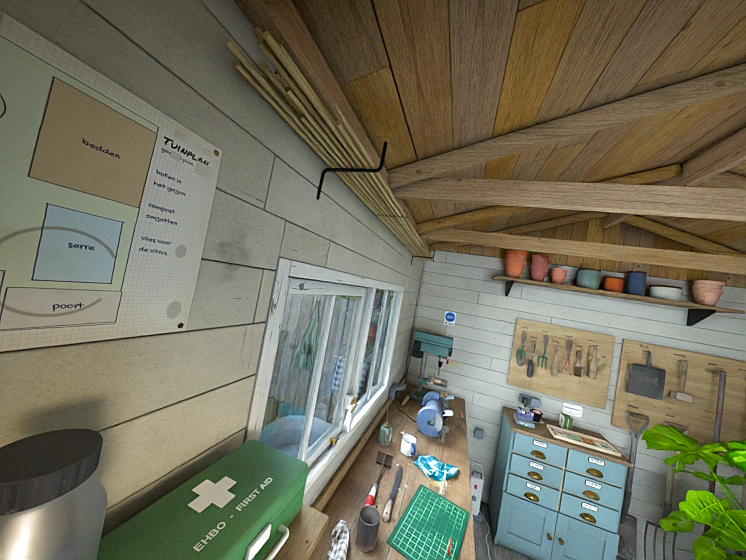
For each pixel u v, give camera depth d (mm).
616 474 1688
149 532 307
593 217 2127
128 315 320
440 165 997
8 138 217
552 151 1114
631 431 1924
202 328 421
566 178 1419
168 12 310
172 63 323
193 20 337
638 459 1963
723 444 1430
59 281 260
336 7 481
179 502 351
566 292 2215
